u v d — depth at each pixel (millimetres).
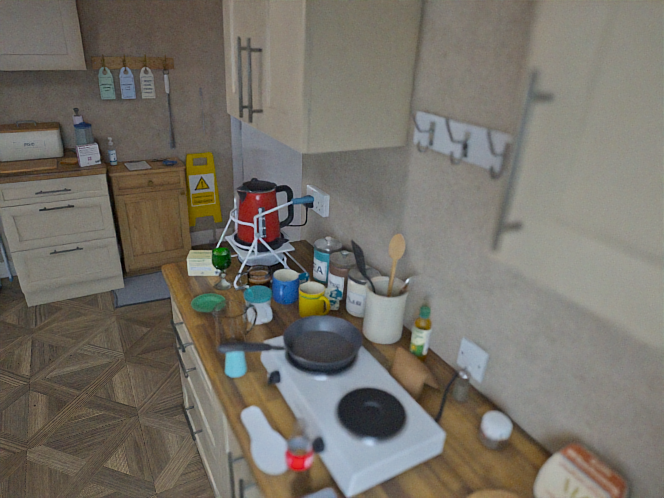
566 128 504
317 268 1610
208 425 1535
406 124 1228
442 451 989
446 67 1071
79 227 2850
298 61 1039
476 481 924
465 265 1133
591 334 864
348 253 1502
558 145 516
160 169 3198
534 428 1027
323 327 1229
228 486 1360
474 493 888
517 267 598
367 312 1313
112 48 3026
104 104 3138
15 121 2925
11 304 2957
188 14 3165
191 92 3387
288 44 1084
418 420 975
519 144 515
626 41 439
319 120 1096
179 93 3349
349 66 1076
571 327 900
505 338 1059
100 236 2929
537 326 973
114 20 2966
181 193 3323
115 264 3052
